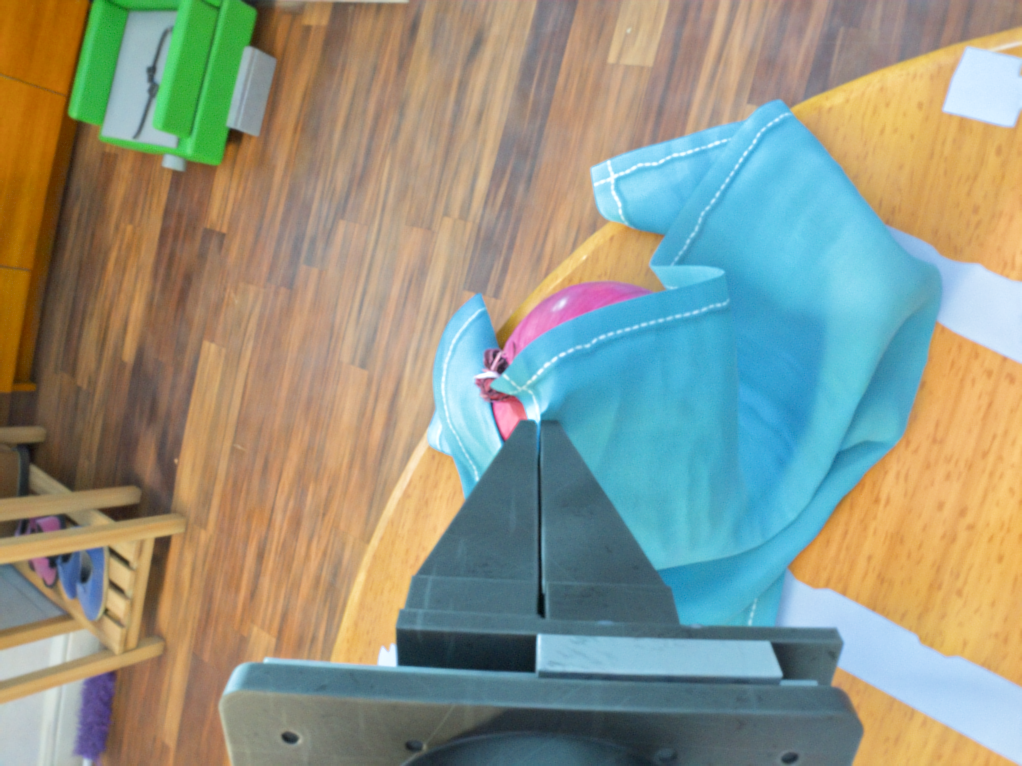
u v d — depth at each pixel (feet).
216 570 4.942
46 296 6.064
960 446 0.782
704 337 0.734
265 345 4.730
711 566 0.875
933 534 0.794
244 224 4.848
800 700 0.365
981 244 0.773
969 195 0.779
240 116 4.638
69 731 5.596
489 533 0.529
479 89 3.966
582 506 0.564
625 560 0.505
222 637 4.911
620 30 3.571
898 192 0.815
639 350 0.724
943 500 0.790
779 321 0.850
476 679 0.375
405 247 4.192
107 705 5.493
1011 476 0.757
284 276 4.656
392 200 4.243
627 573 0.493
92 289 5.716
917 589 0.801
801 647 0.406
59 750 5.554
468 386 0.931
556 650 0.396
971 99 0.776
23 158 5.440
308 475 4.531
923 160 0.802
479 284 3.948
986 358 0.771
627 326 0.720
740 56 3.285
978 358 0.775
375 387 4.282
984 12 2.791
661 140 3.467
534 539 0.524
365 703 0.361
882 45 2.988
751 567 0.851
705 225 0.879
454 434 0.989
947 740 0.779
